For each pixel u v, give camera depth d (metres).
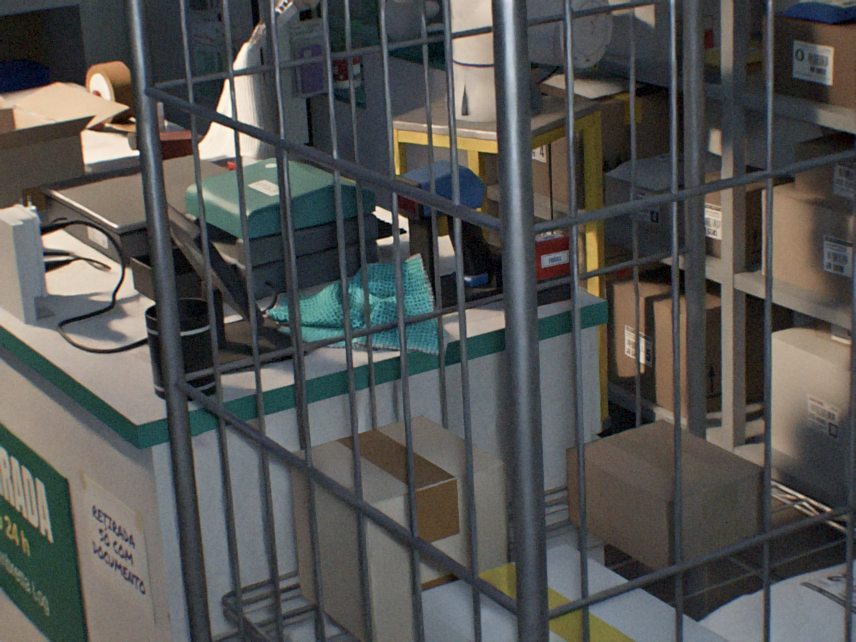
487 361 2.395
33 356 2.402
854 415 1.542
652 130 4.393
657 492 1.982
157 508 2.199
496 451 2.439
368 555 1.839
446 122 3.862
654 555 1.999
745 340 4.166
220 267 2.207
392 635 1.874
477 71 3.835
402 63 4.861
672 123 1.364
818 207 3.661
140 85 1.820
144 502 2.232
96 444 2.334
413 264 2.479
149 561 2.262
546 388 2.457
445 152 4.776
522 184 1.295
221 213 2.535
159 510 2.197
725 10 3.690
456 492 1.870
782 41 3.628
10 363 2.564
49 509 2.543
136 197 2.800
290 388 2.230
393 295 2.483
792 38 3.605
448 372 2.367
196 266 2.349
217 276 2.215
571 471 2.102
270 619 2.069
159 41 6.157
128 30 1.806
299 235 2.523
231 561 2.268
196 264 2.333
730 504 2.009
